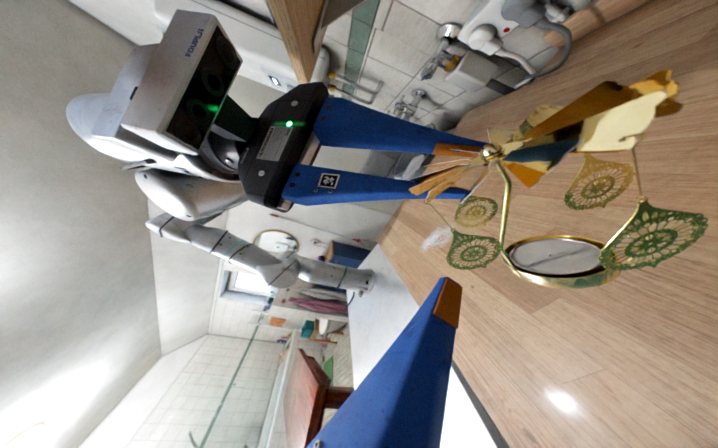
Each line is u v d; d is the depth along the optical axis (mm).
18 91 703
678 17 190
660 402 122
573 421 149
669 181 154
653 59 194
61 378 1385
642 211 57
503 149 77
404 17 349
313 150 150
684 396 116
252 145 142
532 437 165
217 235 558
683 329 125
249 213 2032
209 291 2640
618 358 142
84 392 1659
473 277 278
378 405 60
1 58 644
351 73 593
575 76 261
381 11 352
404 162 875
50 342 1201
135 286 1699
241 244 584
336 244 2202
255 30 476
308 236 2226
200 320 2938
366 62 515
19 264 907
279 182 137
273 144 136
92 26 807
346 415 65
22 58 682
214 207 269
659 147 166
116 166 1129
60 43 747
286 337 3496
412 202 554
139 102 91
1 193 766
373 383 69
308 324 2604
